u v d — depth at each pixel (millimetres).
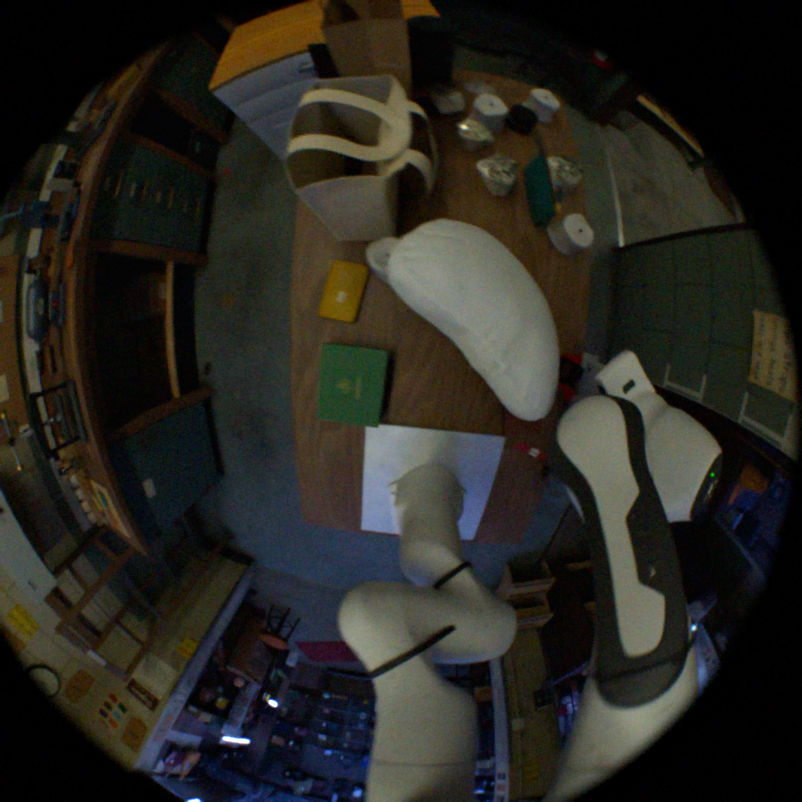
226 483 1723
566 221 294
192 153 709
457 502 501
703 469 88
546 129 245
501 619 241
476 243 269
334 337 507
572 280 384
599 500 127
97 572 817
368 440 562
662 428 146
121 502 757
